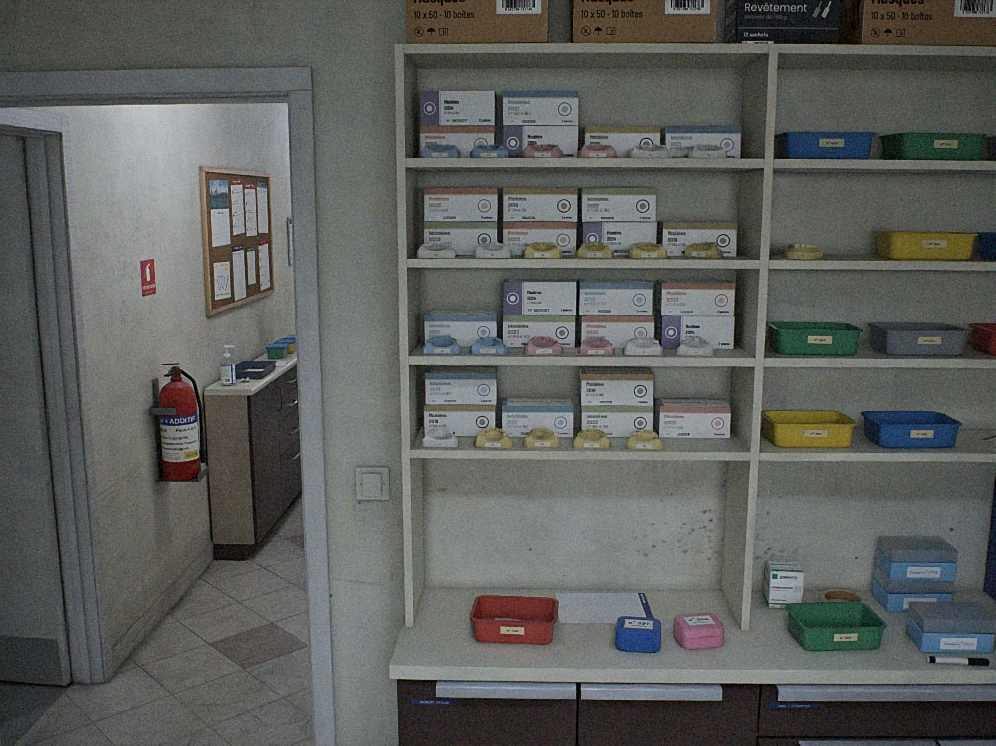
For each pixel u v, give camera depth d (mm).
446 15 1848
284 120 6265
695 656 1938
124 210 3786
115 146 3692
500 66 2039
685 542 2253
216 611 4263
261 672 3708
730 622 2095
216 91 2086
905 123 2063
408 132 1940
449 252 1947
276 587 4536
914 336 1961
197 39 2075
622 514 2245
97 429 3561
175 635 4021
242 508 4819
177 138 4352
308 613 2315
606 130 1988
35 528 3458
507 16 1843
